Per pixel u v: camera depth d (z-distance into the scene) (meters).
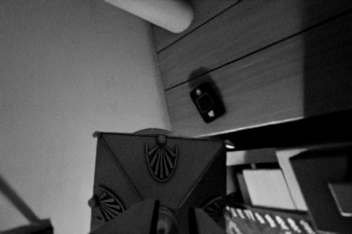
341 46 0.340
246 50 0.460
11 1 0.432
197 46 0.564
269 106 0.410
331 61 0.347
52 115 0.401
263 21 0.440
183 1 0.562
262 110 0.418
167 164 0.109
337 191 0.234
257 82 0.433
